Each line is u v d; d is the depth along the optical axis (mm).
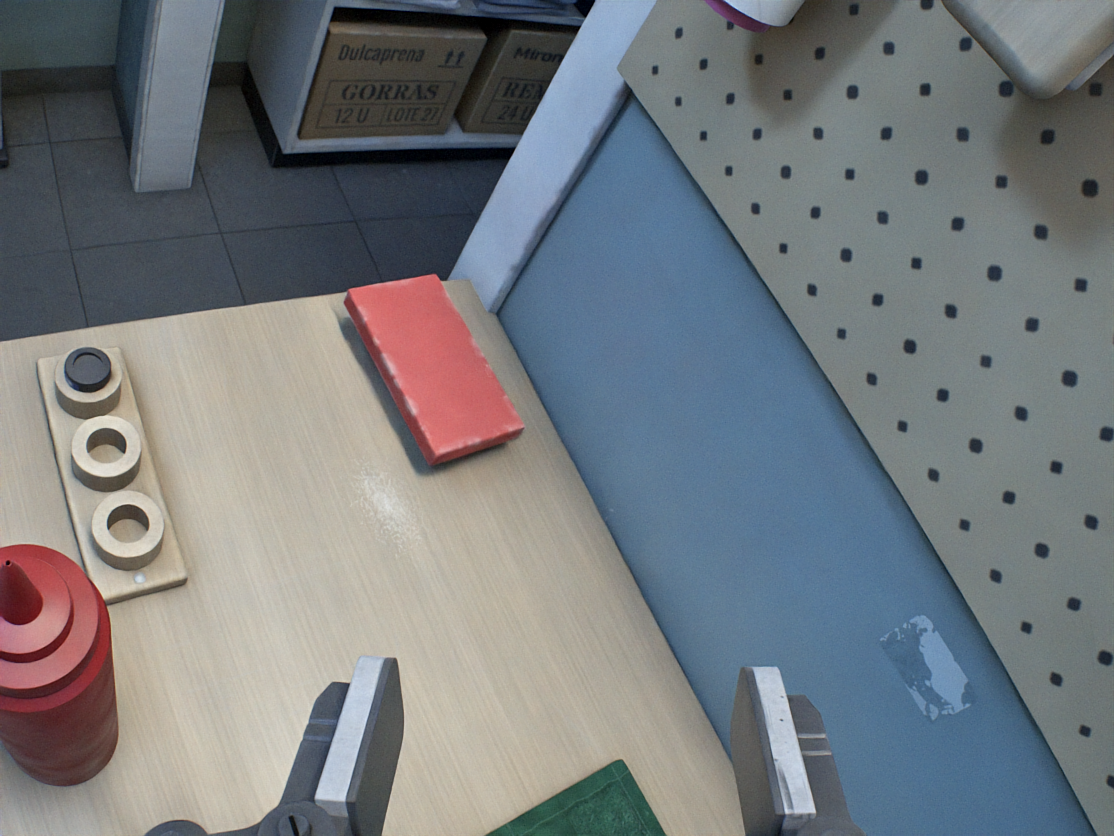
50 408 432
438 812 424
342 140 1810
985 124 307
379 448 527
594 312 546
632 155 491
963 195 321
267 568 455
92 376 428
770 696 151
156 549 409
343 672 443
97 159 1617
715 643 512
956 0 248
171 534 429
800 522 443
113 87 1700
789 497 446
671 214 476
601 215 523
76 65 1629
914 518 387
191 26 1357
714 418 479
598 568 550
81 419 438
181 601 424
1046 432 311
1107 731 305
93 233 1524
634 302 514
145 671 397
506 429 535
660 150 473
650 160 481
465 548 516
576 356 569
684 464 506
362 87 1712
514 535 536
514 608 509
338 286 1719
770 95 385
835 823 124
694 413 491
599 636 523
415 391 520
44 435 435
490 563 518
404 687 453
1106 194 276
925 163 331
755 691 152
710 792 496
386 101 1781
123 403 454
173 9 1310
